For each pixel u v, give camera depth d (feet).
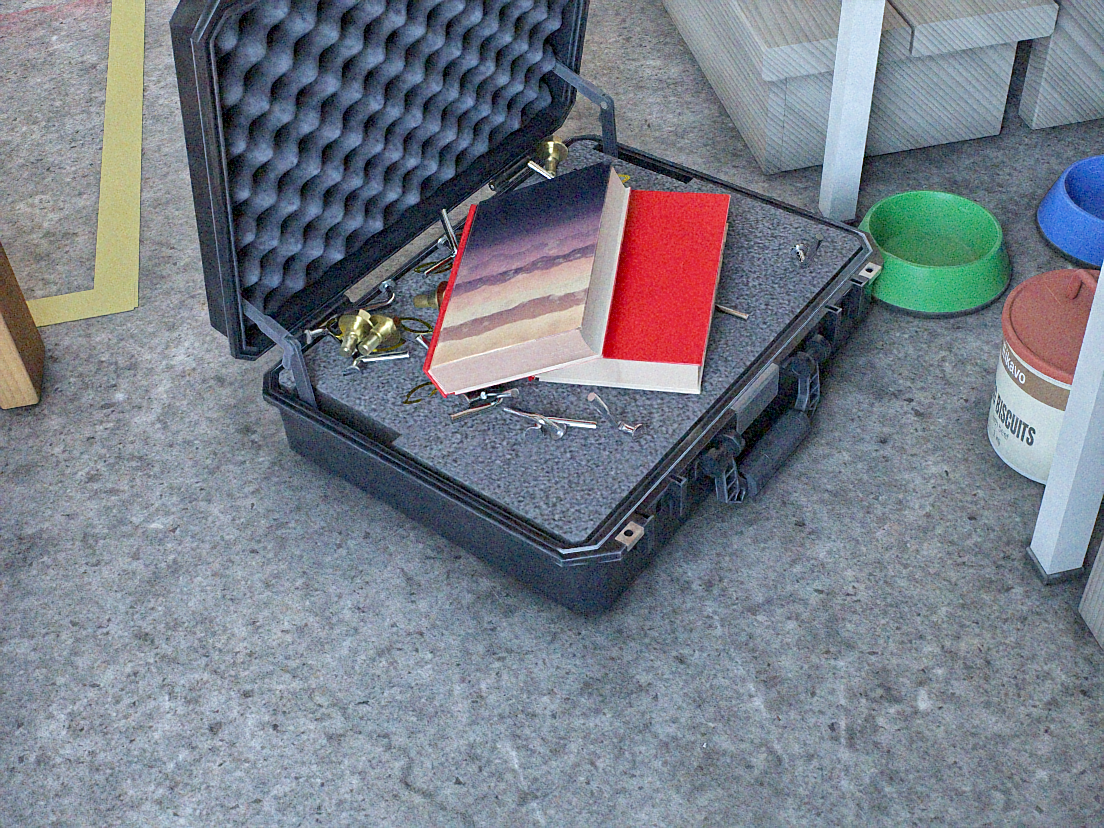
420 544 3.791
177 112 5.585
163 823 3.199
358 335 3.919
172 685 3.489
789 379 3.979
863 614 3.527
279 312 4.004
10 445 4.181
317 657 3.528
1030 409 3.676
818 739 3.264
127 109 5.621
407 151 4.121
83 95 5.735
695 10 5.496
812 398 4.011
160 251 4.879
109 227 5.003
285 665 3.515
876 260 4.161
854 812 3.118
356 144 3.825
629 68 5.629
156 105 5.636
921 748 3.229
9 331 4.111
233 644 3.574
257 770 3.291
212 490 3.991
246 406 4.249
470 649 3.519
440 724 3.357
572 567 3.417
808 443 3.990
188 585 3.730
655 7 6.005
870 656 3.430
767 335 3.914
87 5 6.353
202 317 4.587
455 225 4.421
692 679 3.411
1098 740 3.215
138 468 4.075
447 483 3.578
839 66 4.321
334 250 4.067
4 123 5.606
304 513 3.902
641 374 3.728
